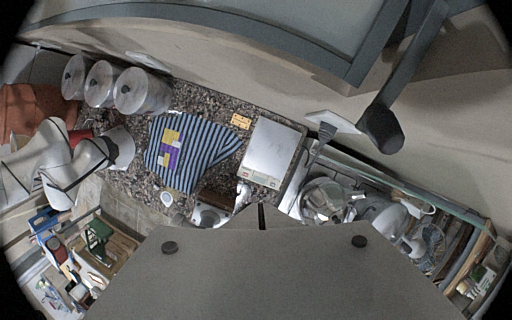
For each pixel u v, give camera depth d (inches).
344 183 25.55
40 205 45.88
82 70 12.64
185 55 8.82
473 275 8.09
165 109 21.45
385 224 17.78
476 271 7.86
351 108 7.38
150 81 15.76
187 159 23.10
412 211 27.28
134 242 56.40
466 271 8.18
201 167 22.82
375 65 4.73
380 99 3.29
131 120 21.85
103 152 16.01
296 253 1.99
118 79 14.62
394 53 3.71
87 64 13.42
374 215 18.80
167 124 22.16
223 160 23.38
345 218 19.12
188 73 15.08
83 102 20.52
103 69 13.57
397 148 2.75
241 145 22.78
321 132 11.96
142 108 16.26
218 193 24.27
